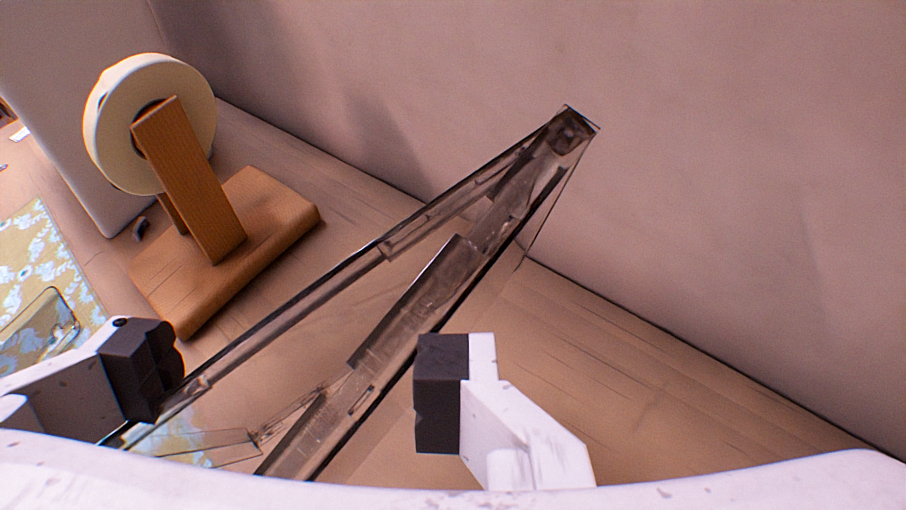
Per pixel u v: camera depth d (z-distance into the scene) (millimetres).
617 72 222
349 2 306
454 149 344
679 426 275
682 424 276
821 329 228
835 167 173
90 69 332
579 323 329
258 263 365
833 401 250
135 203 427
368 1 295
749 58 173
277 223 380
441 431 86
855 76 145
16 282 393
